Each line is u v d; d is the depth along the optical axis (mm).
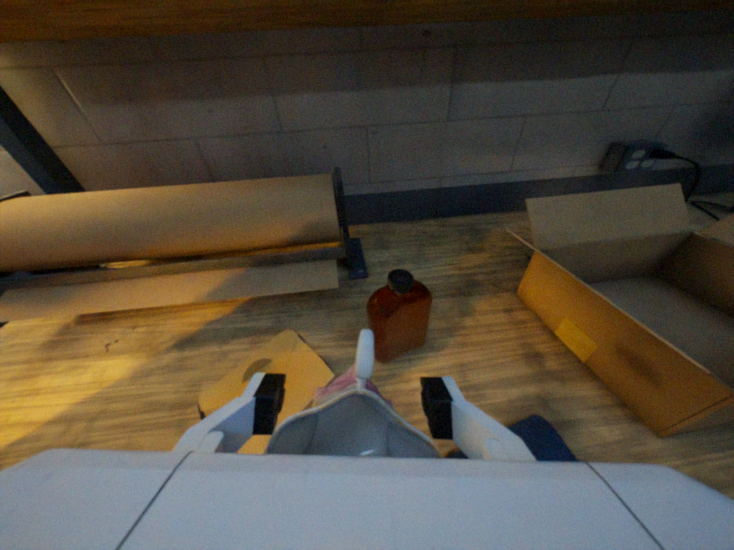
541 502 60
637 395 287
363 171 655
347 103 557
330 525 55
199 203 423
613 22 516
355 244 645
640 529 55
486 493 62
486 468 68
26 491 61
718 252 401
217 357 386
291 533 54
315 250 434
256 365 314
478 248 607
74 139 546
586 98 601
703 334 374
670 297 439
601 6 433
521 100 589
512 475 66
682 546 53
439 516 57
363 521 56
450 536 54
